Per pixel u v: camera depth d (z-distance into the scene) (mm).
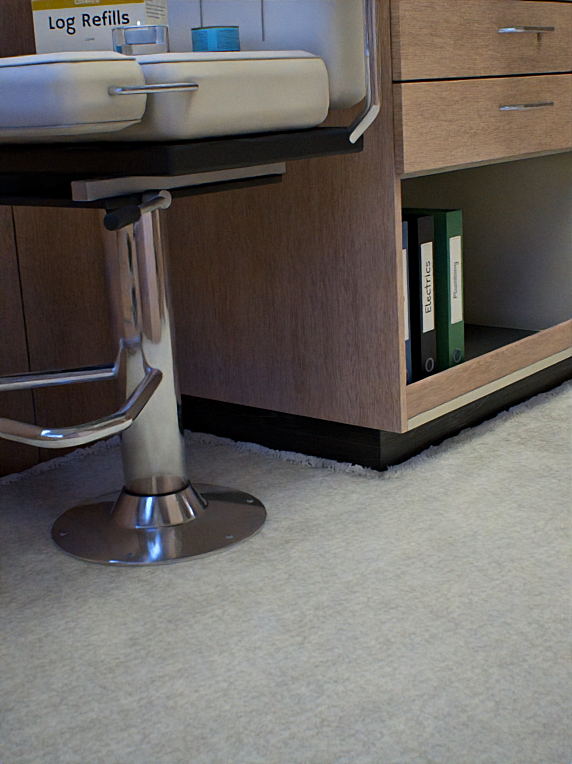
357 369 1880
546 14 2018
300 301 1927
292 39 1589
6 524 1772
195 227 2047
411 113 1734
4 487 1943
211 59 1383
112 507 1736
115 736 1167
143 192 1467
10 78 1277
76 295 2068
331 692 1230
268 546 1632
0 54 1883
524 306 2470
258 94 1442
